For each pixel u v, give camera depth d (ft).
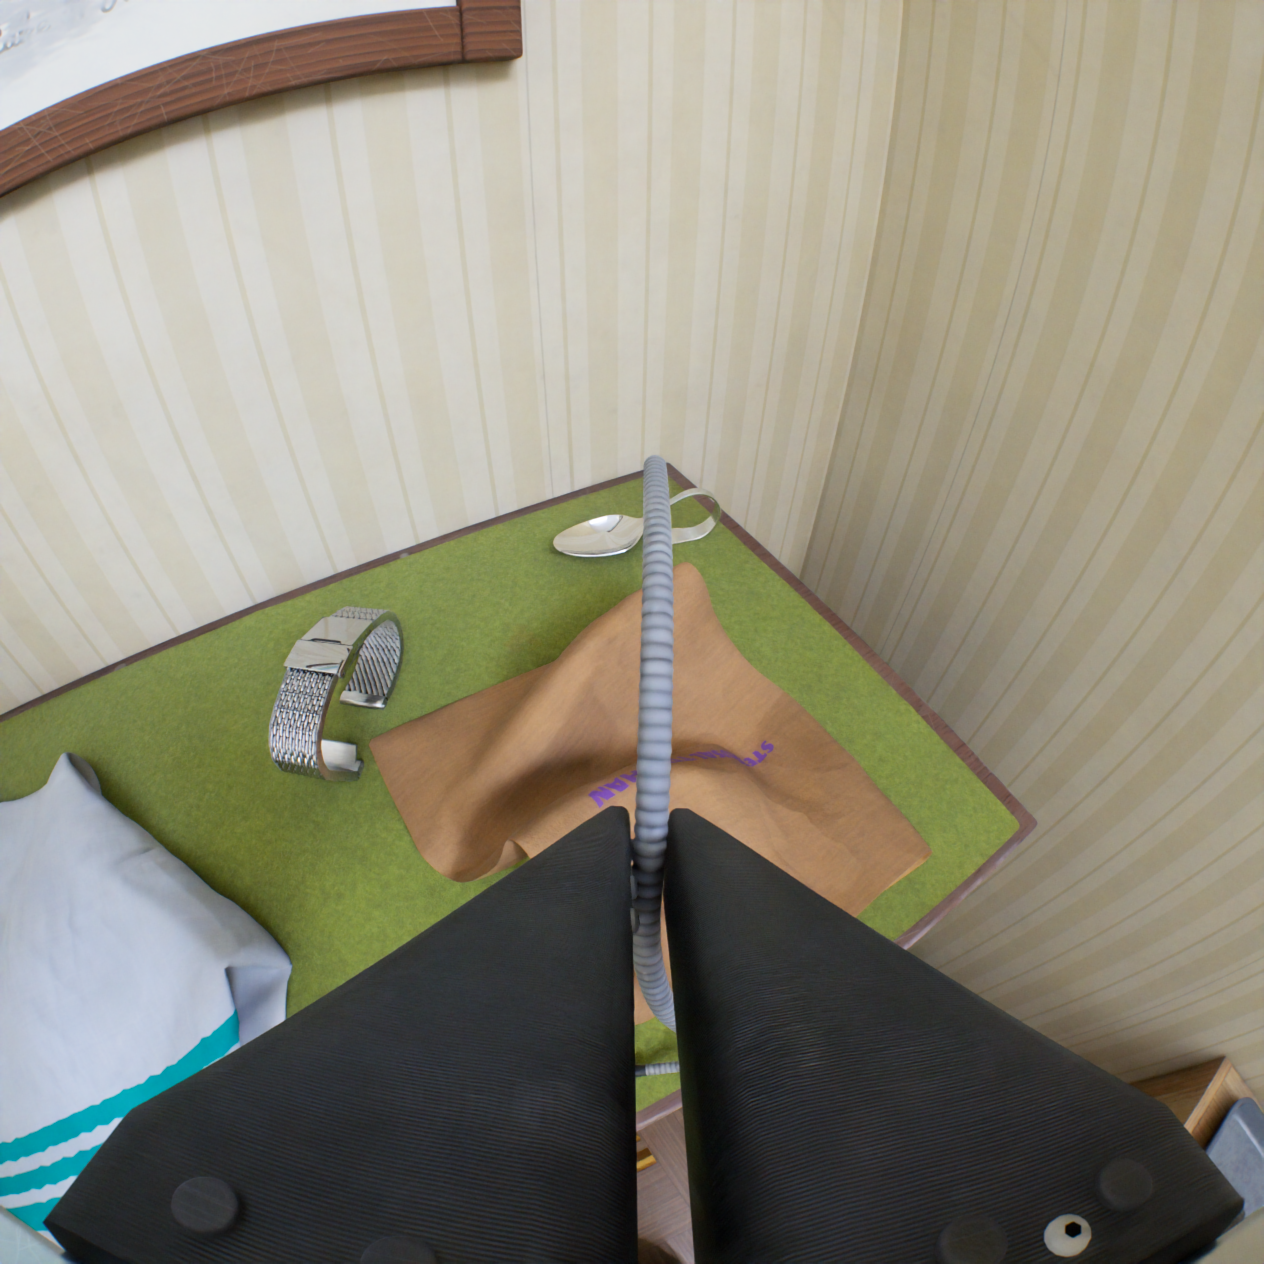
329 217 0.926
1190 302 0.838
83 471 0.947
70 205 0.645
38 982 0.608
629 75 0.976
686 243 1.315
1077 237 1.017
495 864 0.780
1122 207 0.877
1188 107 0.602
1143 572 1.189
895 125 1.284
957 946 2.266
